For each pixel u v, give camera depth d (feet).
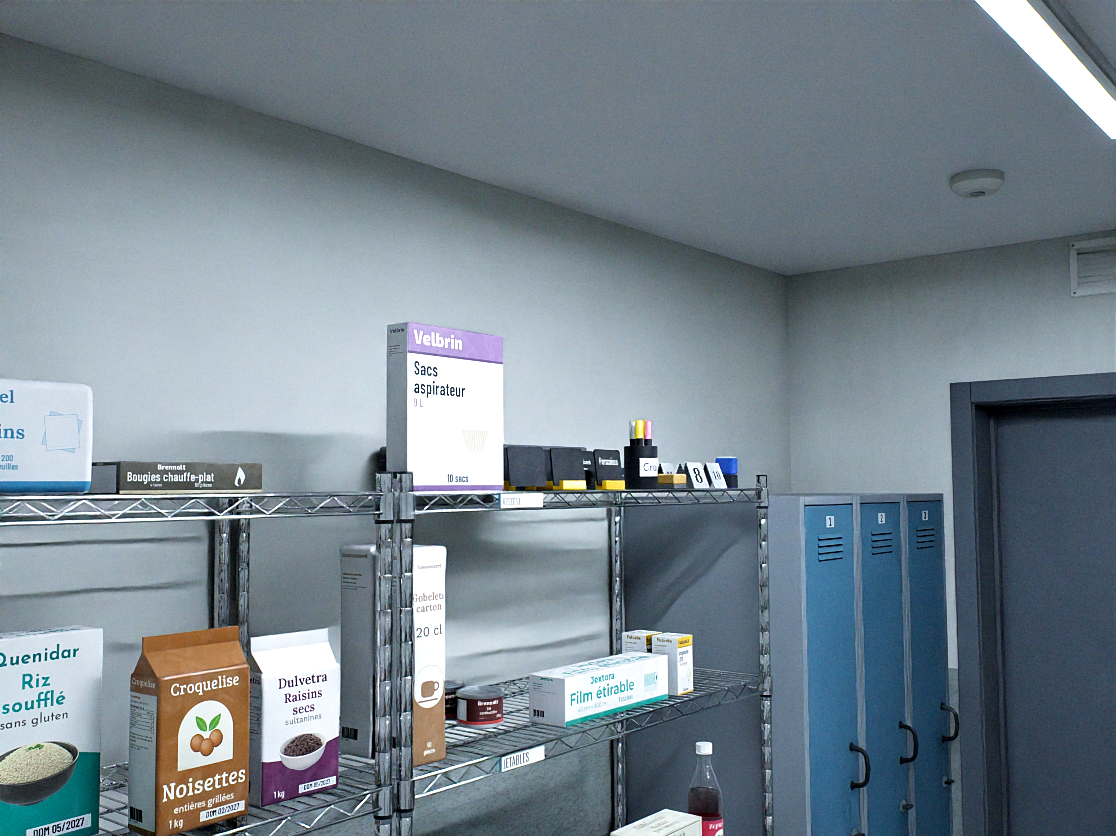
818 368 11.164
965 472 10.123
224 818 4.488
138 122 5.768
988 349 10.080
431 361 5.544
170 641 4.433
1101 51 5.550
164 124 5.886
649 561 8.775
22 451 3.912
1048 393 9.688
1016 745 10.263
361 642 5.555
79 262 5.482
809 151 7.182
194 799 4.374
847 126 6.686
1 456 3.857
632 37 5.339
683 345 9.817
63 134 5.448
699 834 7.235
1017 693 10.279
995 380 9.988
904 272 10.627
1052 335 9.727
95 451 5.501
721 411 10.280
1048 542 10.164
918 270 10.539
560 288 8.478
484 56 5.562
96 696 4.361
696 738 8.420
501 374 5.962
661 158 7.314
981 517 10.142
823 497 8.249
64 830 4.232
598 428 8.775
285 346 6.435
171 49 5.447
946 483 10.272
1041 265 9.814
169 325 5.854
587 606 8.557
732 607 8.270
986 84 5.998
